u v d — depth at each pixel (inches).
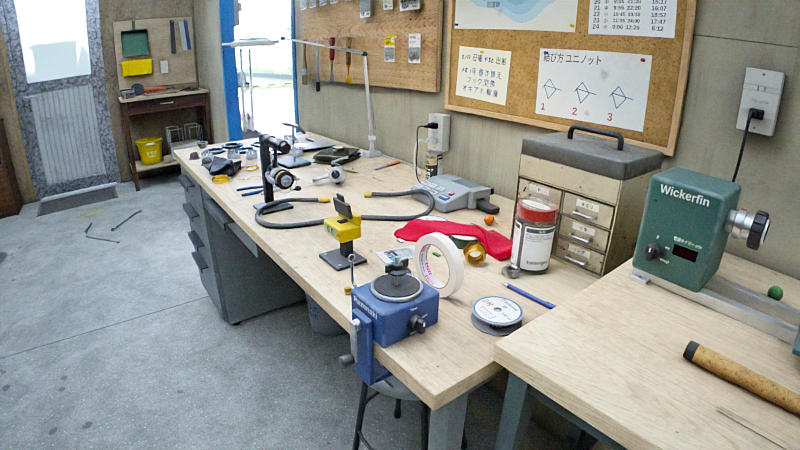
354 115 72.49
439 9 50.25
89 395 54.18
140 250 99.42
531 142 34.38
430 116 55.27
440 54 52.66
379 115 66.70
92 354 62.64
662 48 31.55
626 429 15.94
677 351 20.23
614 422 16.37
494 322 25.50
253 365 63.96
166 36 145.32
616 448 17.83
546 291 30.52
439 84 54.17
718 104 29.56
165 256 96.92
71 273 87.00
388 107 64.37
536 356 20.32
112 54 135.55
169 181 154.17
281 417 54.61
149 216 120.67
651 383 18.18
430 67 53.77
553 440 51.49
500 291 30.51
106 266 91.01
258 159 65.33
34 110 125.67
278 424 53.44
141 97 133.01
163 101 139.18
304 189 51.47
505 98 46.11
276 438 51.25
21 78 118.18
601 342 21.22
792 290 25.45
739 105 28.24
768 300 22.97
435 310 26.09
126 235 107.55
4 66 112.91
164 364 62.47
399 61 58.33
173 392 57.09
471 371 22.73
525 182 35.87
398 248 36.62
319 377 62.29
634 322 22.79
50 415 49.37
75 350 62.98
